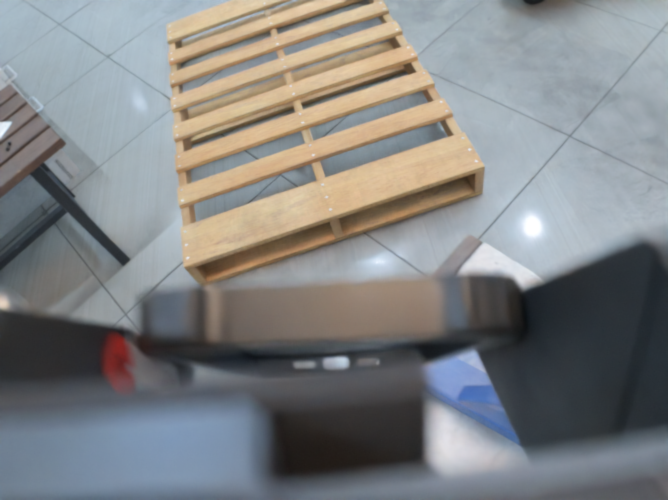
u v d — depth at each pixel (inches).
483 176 50.03
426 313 3.79
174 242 57.55
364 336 3.75
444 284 3.83
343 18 66.89
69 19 94.97
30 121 45.96
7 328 2.59
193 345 3.74
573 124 54.98
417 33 68.99
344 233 52.47
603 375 2.89
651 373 2.42
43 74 85.35
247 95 67.93
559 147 53.78
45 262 60.33
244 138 57.90
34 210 66.01
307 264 52.25
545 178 51.97
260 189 59.15
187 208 54.68
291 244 53.10
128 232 59.93
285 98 60.22
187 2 87.41
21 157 43.15
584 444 3.19
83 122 74.30
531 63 61.46
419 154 51.26
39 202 65.99
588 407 3.11
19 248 54.89
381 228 52.69
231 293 3.84
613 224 47.53
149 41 82.83
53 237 62.37
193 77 66.94
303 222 49.62
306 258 52.67
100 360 3.63
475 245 16.95
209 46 69.93
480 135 56.79
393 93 56.88
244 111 60.50
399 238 51.64
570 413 3.38
